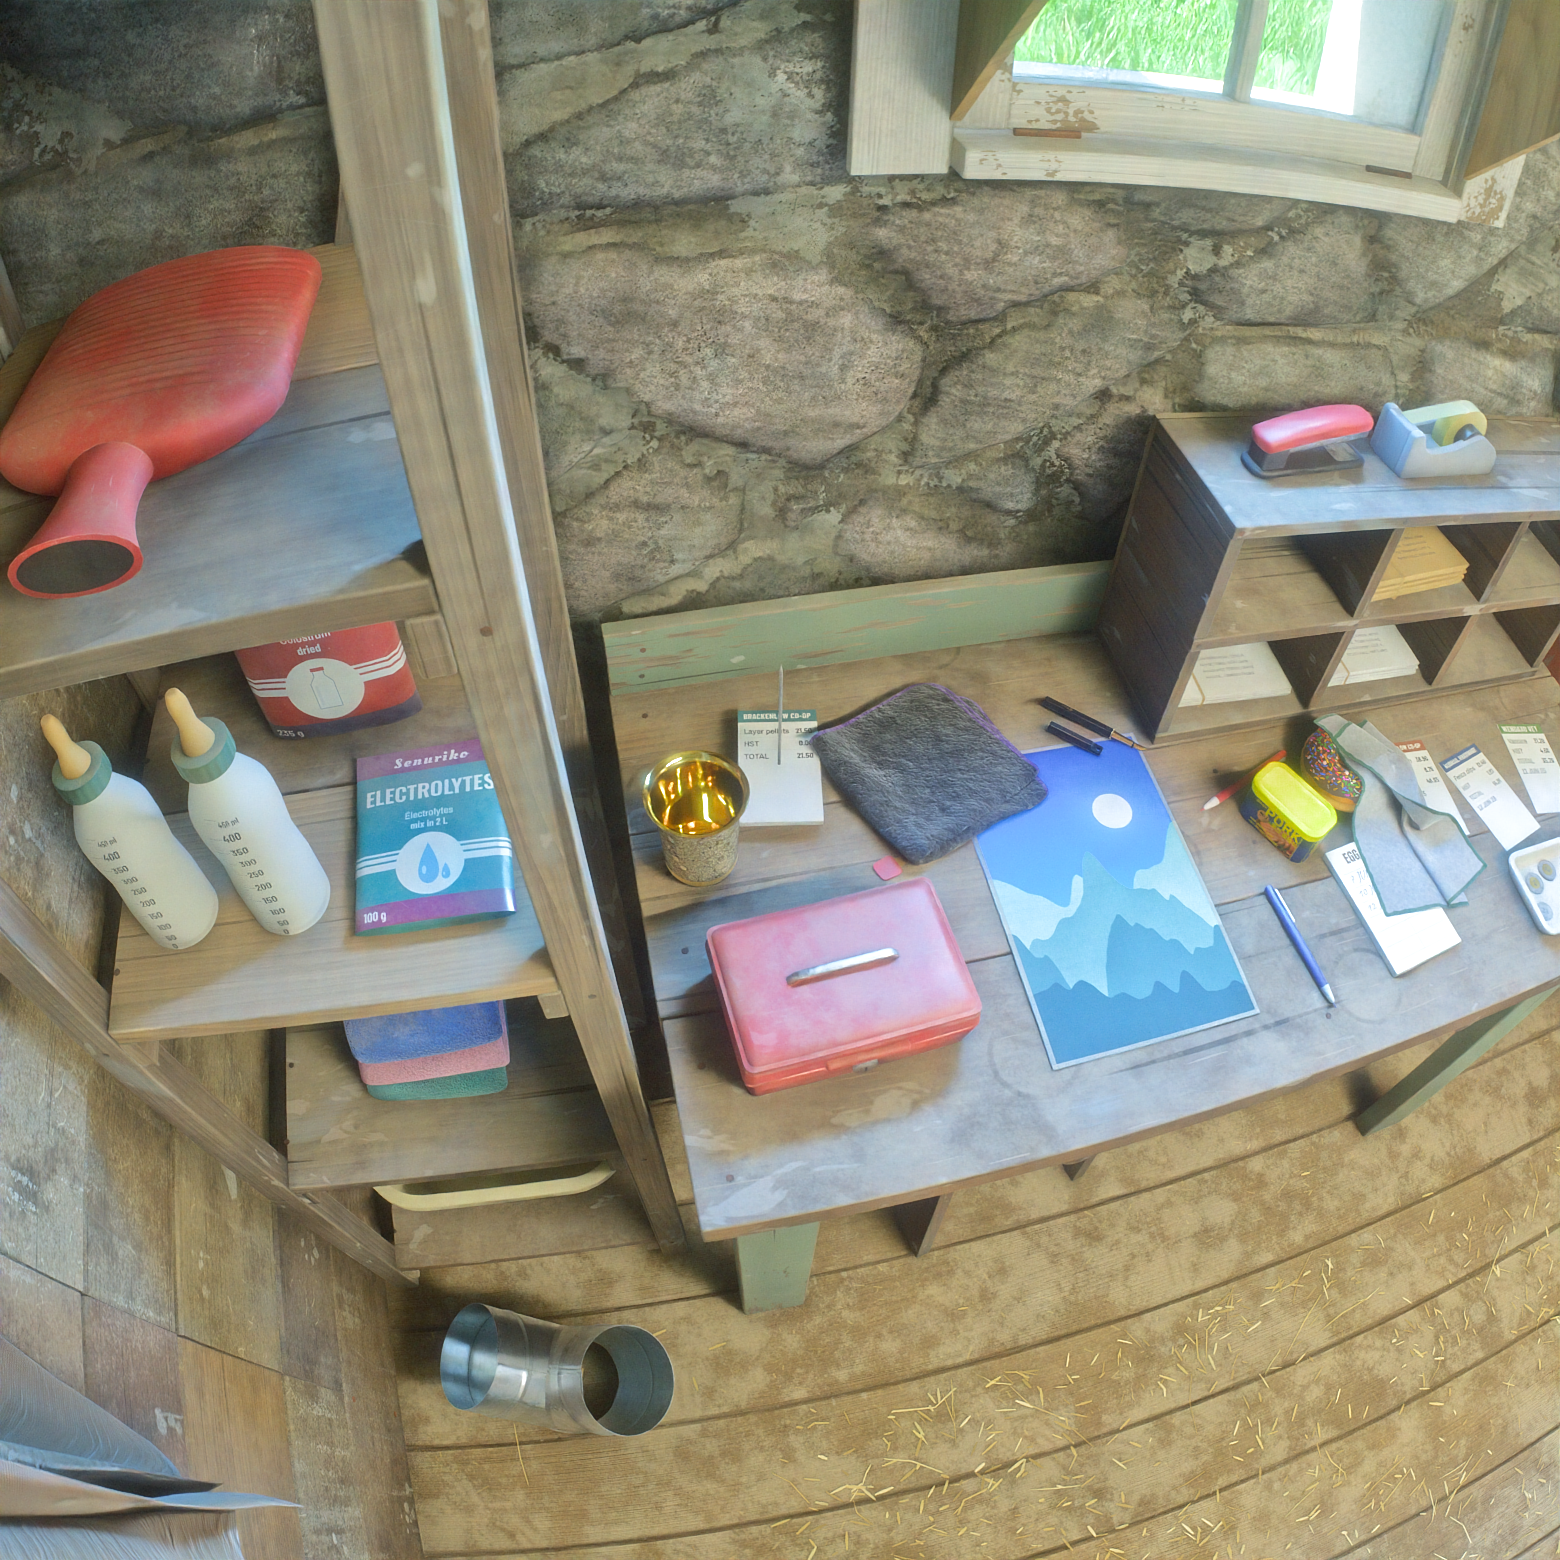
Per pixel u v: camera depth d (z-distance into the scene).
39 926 0.643
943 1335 1.419
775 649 1.140
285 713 0.863
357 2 0.266
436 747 0.883
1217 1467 1.262
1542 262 0.958
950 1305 1.447
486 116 0.632
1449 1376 1.306
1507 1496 1.150
